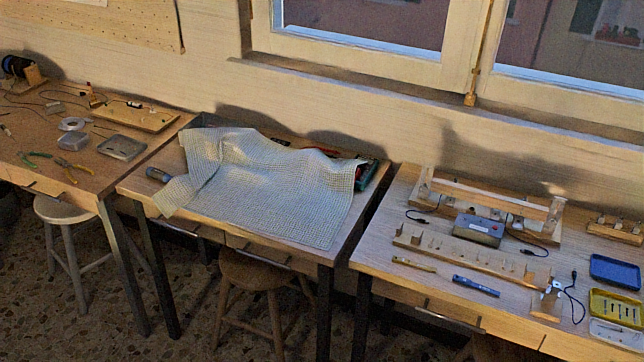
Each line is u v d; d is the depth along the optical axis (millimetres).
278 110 1679
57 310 2057
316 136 1673
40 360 1872
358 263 1219
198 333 1984
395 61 1437
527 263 1190
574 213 1381
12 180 1698
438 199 1394
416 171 1523
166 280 1761
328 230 1329
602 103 1265
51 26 1874
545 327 1084
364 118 1555
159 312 2060
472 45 1310
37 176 1551
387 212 1369
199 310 2073
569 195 1412
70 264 1940
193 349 1926
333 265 1262
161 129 1744
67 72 2023
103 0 1683
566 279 1188
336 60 1515
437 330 1942
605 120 1331
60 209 1883
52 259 2152
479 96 1440
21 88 1957
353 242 1881
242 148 1554
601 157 1314
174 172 1528
